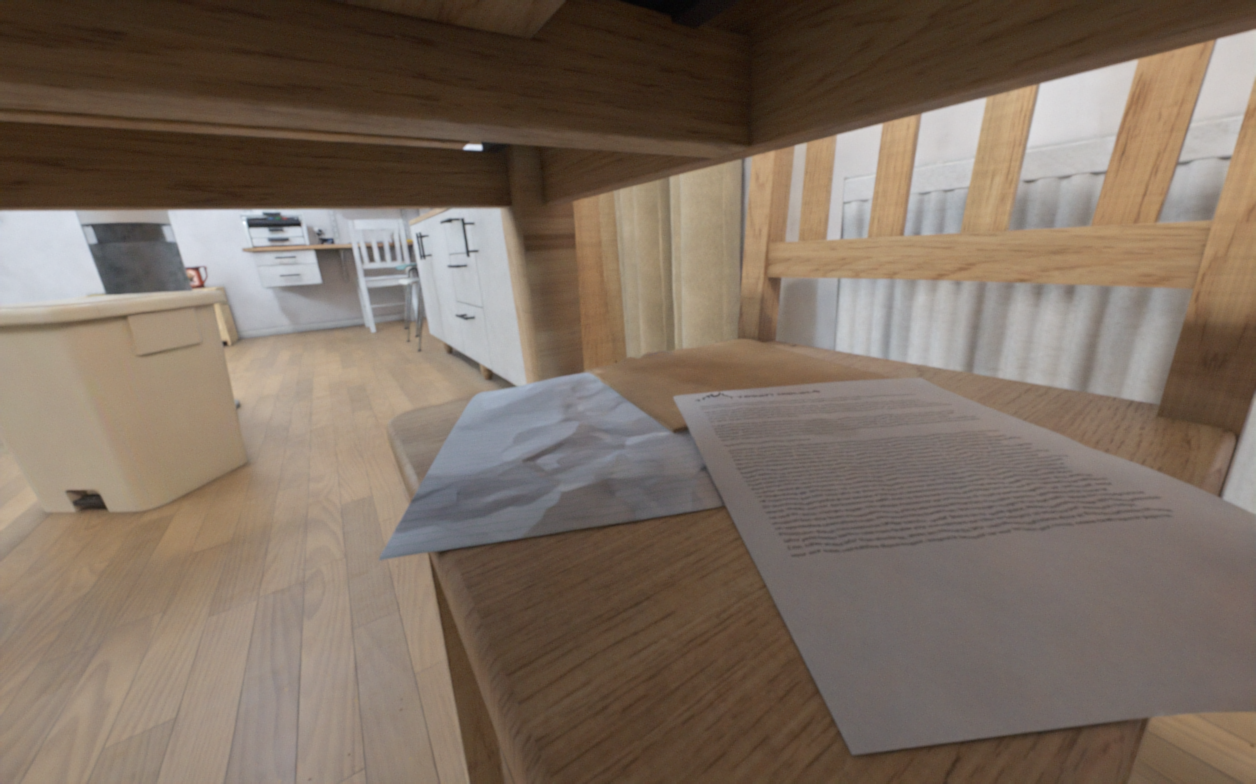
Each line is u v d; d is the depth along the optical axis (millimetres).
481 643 155
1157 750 516
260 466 1399
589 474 262
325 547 978
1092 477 227
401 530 220
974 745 115
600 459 280
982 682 130
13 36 117
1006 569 171
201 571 924
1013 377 675
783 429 303
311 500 1178
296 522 1081
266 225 3845
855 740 117
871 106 205
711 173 967
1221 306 270
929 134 814
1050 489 217
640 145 237
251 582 883
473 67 176
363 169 423
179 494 1235
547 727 125
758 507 219
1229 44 543
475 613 167
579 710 129
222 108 147
